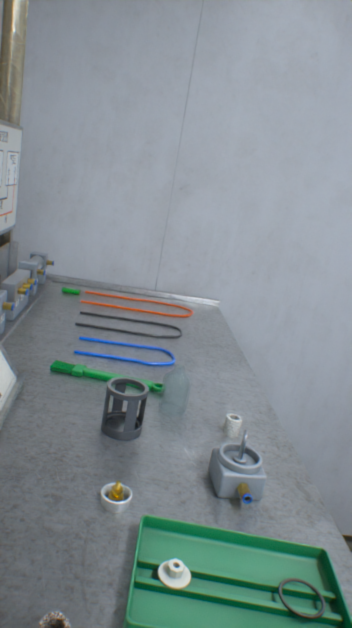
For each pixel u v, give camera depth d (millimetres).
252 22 1282
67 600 416
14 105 1318
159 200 1409
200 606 429
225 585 455
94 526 505
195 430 730
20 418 681
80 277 1468
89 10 1261
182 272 1475
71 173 1378
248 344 1552
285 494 613
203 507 563
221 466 586
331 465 1699
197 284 1487
